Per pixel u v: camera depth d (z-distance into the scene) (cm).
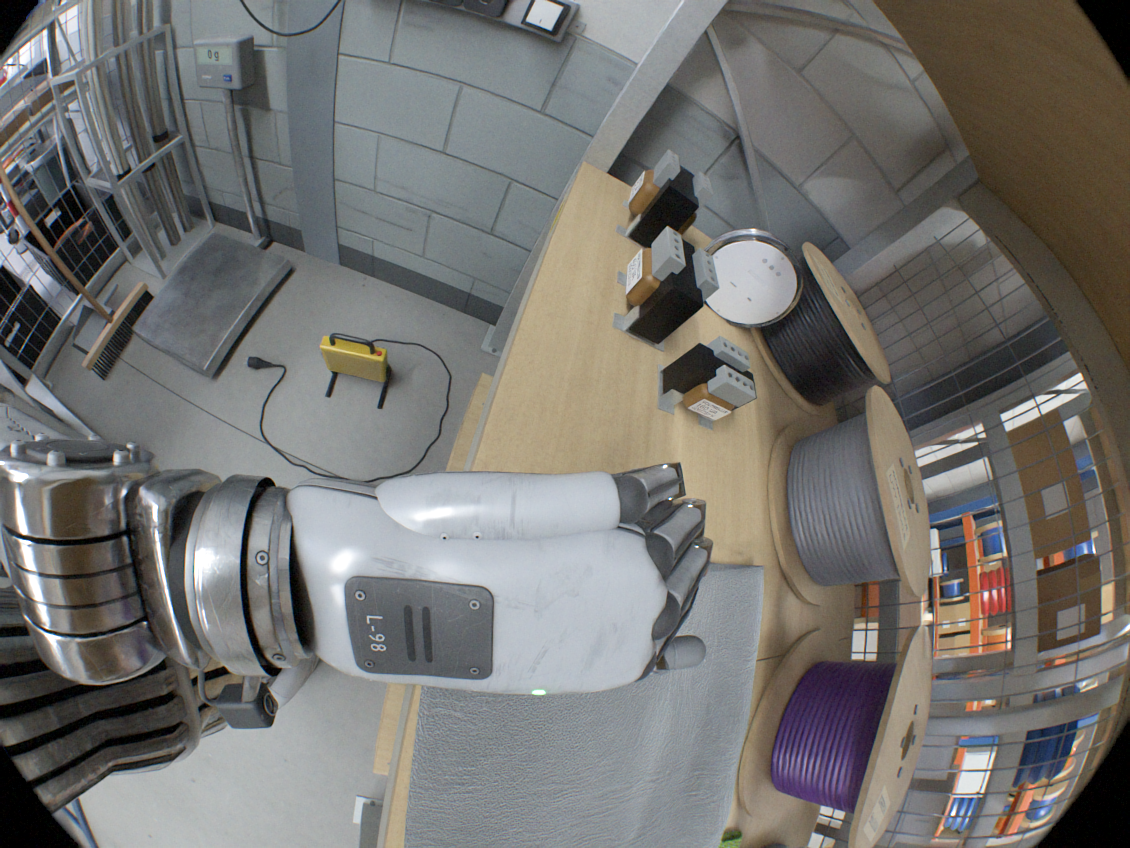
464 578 8.0
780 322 52.8
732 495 38.7
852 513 31.2
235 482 6.9
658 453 36.3
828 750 18.1
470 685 7.8
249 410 79.2
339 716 56.4
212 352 72.0
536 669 8.0
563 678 8.2
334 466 86.3
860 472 31.5
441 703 17.9
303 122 59.6
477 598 7.8
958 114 19.8
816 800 15.4
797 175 56.7
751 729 25.4
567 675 8.2
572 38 43.7
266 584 5.7
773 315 49.1
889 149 40.9
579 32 42.2
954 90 16.1
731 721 22.9
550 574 8.4
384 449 95.0
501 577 8.1
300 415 86.7
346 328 103.5
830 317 44.1
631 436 35.6
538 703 20.3
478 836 12.5
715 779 19.5
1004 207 23.1
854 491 31.6
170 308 67.2
